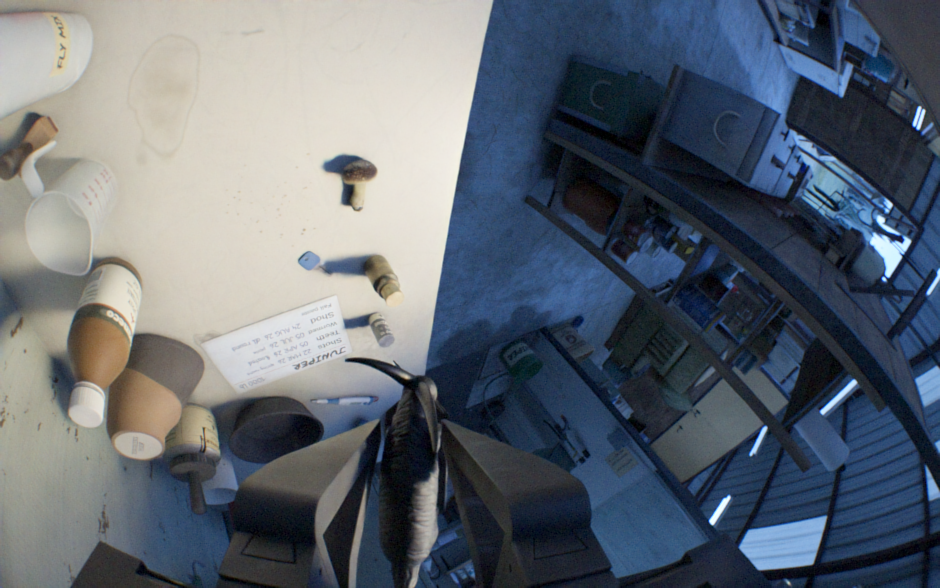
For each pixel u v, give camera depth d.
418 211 0.419
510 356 2.733
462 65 0.309
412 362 0.639
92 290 0.185
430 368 2.437
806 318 0.728
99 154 0.162
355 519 0.090
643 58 1.434
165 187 0.227
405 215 0.413
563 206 1.733
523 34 1.095
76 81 0.106
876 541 0.966
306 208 0.335
